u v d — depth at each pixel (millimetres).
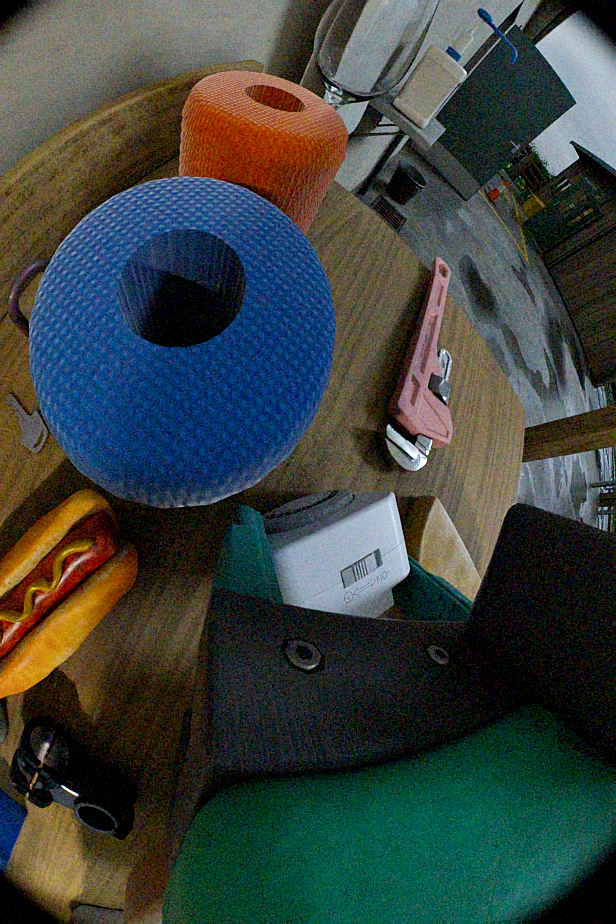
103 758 105
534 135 1239
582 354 4437
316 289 83
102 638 128
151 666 137
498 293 2221
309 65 195
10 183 63
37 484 125
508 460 304
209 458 65
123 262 61
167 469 61
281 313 77
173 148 173
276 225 81
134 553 123
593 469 3502
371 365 229
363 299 238
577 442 619
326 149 107
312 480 195
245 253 75
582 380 3855
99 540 104
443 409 223
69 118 81
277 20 122
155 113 123
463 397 276
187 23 77
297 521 114
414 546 197
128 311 73
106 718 115
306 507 124
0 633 69
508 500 294
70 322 54
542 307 3041
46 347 51
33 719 81
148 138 139
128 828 70
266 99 108
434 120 608
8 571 80
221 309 105
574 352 3836
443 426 221
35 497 123
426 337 240
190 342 138
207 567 161
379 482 216
